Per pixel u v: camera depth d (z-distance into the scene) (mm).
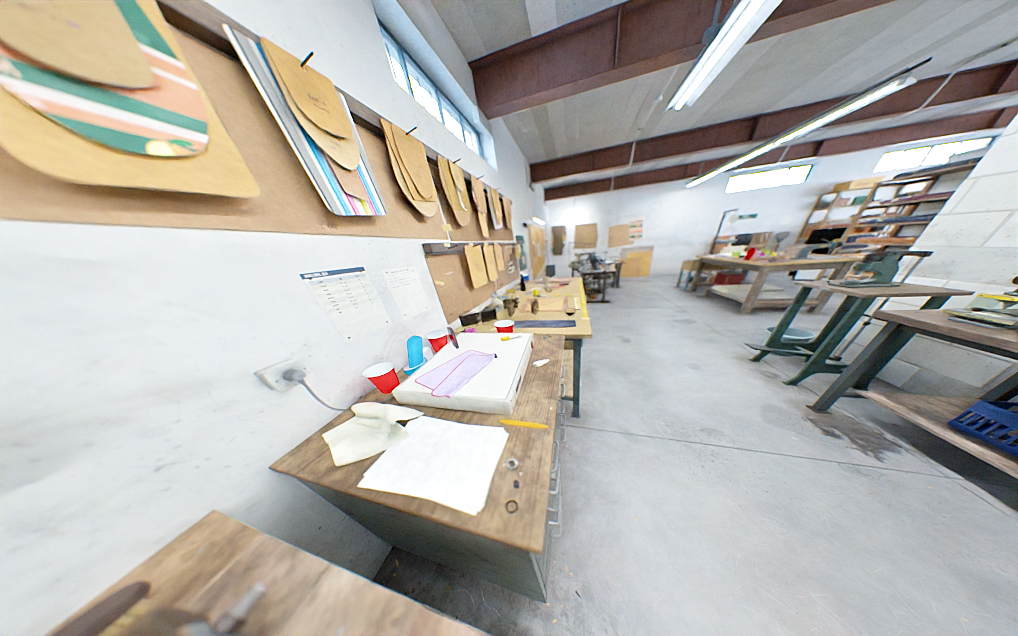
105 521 349
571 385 1484
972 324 837
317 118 553
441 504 403
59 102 286
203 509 442
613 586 746
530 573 482
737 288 3315
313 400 628
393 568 844
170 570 362
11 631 291
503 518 372
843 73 2030
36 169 300
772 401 1441
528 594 659
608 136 2803
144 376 380
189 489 426
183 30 412
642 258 6008
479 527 363
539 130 2482
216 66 450
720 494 970
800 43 1629
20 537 296
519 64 1484
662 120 2543
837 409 1333
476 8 1171
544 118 2255
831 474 1002
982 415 912
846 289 1269
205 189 405
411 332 1004
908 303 1408
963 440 922
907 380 1410
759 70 1874
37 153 278
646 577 758
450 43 1294
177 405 412
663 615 679
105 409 349
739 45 1171
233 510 481
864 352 1115
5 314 287
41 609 308
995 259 1118
